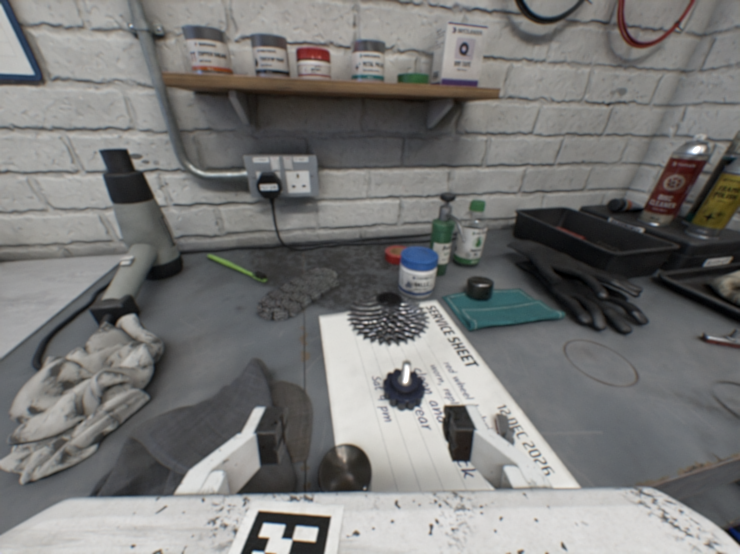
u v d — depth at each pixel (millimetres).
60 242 596
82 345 382
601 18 610
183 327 418
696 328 439
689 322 452
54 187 547
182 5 463
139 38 454
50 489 236
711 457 270
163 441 239
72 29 450
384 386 321
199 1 465
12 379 332
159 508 79
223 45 440
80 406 269
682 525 75
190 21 474
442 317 450
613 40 638
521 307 472
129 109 513
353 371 350
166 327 417
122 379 273
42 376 269
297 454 263
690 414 309
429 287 491
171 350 377
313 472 252
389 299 453
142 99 510
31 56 450
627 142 781
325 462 233
